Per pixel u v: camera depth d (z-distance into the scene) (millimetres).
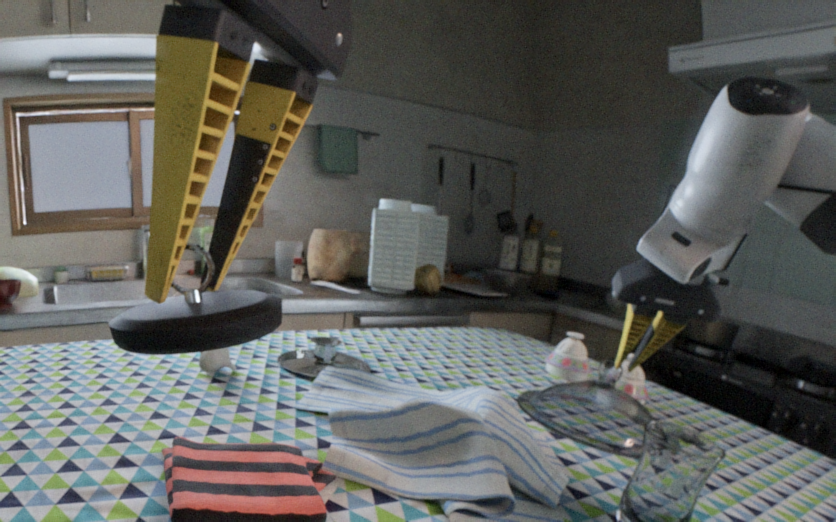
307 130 1551
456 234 1742
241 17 144
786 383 549
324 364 765
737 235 218
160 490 454
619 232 1270
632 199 1176
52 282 1654
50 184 1667
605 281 1382
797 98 129
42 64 1312
